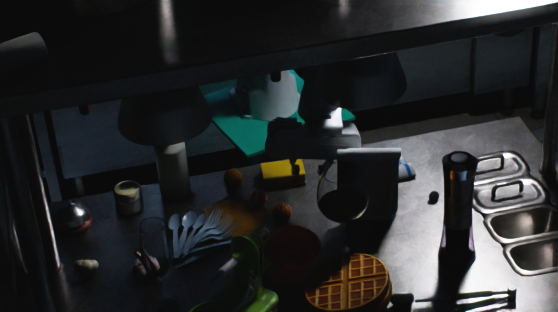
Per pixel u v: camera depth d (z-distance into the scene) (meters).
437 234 2.534
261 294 2.328
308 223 2.591
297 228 2.471
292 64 1.826
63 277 2.487
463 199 2.351
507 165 2.728
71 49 1.849
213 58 1.801
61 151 3.920
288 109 3.226
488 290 2.348
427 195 2.651
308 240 2.479
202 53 1.816
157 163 2.647
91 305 2.409
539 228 2.611
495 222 2.575
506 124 2.869
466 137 2.833
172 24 1.901
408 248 2.500
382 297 2.296
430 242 2.513
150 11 1.942
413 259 2.470
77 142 3.927
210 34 1.866
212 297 2.339
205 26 1.889
